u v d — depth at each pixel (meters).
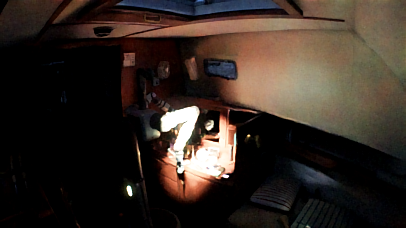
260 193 1.634
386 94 0.854
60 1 0.458
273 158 2.226
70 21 0.760
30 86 1.064
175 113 1.497
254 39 1.599
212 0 0.919
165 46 2.215
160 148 2.197
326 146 1.648
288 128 1.793
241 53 1.757
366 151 1.313
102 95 2.144
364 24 0.605
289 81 1.474
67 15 0.645
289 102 1.541
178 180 1.933
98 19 0.748
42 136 0.947
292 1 0.614
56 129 3.545
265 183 1.736
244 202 1.673
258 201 1.581
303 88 1.385
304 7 0.685
